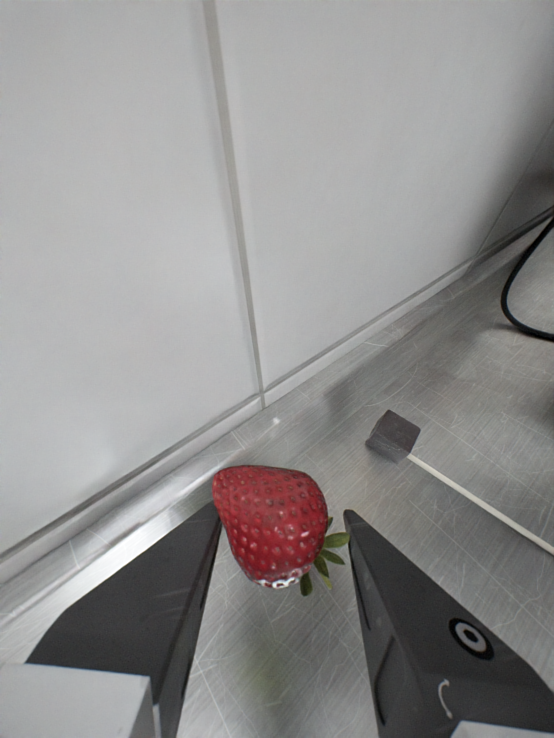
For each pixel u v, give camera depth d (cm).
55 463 8.8
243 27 5.3
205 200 6.8
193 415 11.9
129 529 11.3
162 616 5.5
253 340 11.3
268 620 14.8
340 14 6.3
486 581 15.5
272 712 12.7
